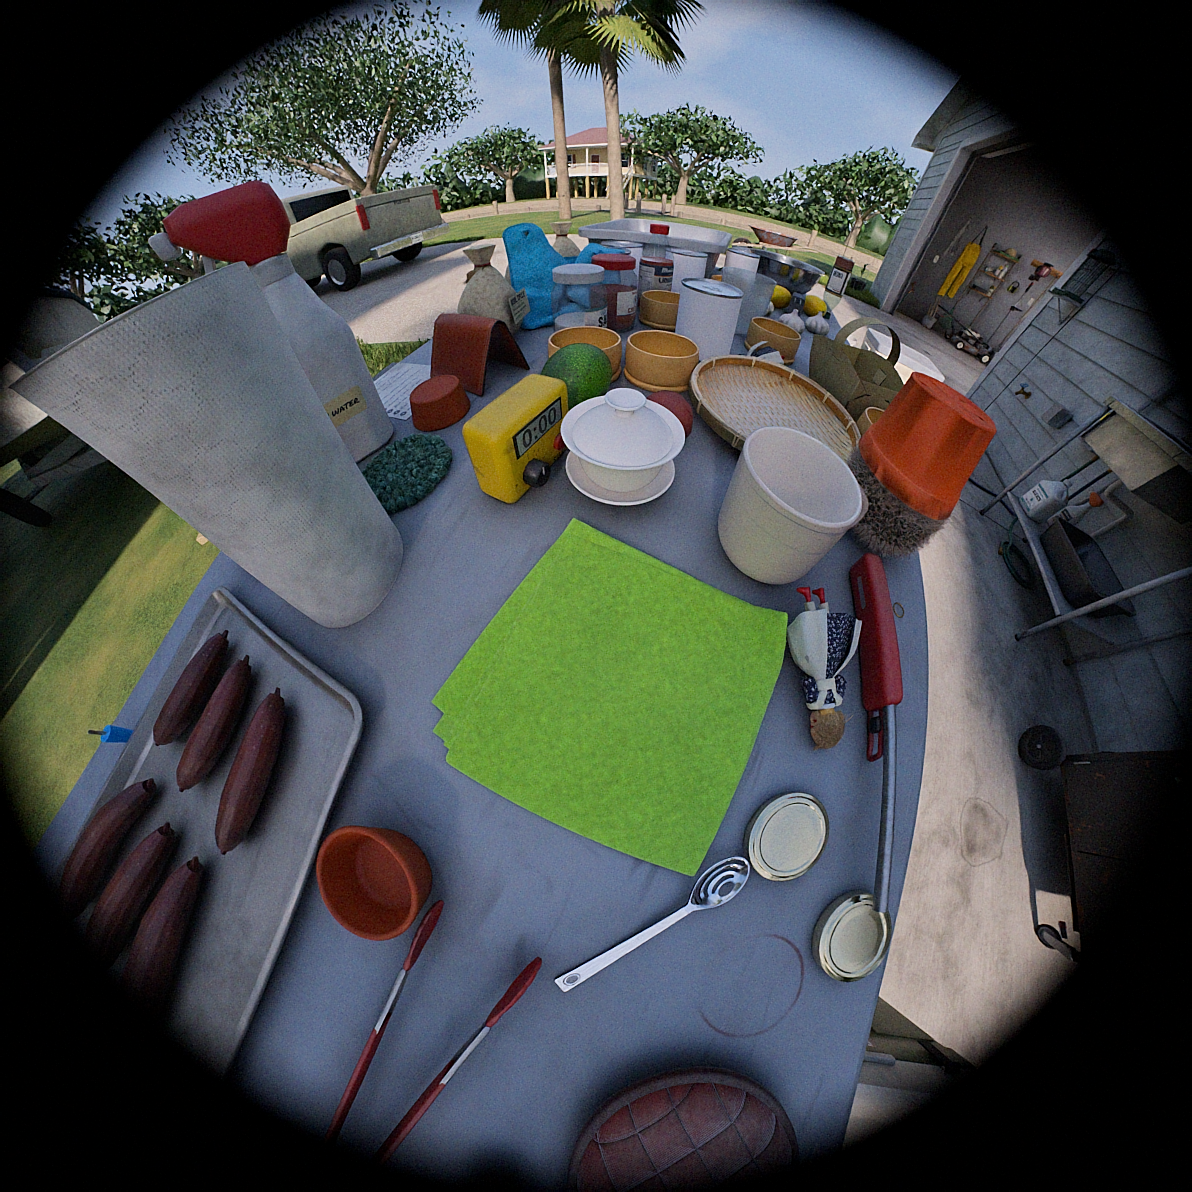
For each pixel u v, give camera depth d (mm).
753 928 134
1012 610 990
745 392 373
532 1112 76
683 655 222
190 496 96
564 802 179
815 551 189
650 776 186
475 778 186
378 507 232
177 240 91
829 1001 100
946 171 1753
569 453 286
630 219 721
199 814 145
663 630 230
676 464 310
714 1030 100
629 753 193
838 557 263
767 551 205
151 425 67
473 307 359
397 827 168
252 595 248
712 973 121
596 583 247
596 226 590
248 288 79
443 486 301
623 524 277
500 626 234
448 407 328
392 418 363
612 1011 111
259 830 149
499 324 322
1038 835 531
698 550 266
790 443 216
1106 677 649
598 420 237
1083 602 685
